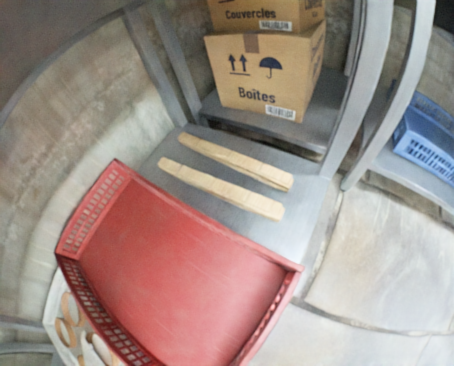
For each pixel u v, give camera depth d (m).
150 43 0.394
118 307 0.332
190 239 0.416
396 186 0.597
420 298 0.312
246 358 0.184
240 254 0.379
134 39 0.360
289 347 0.389
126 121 0.521
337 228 0.575
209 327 0.298
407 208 0.534
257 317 0.298
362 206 0.594
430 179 0.367
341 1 0.454
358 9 0.404
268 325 0.212
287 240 0.390
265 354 0.388
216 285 0.349
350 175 0.544
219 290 0.342
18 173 0.225
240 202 0.433
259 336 0.206
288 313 0.457
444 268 0.312
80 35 0.215
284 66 0.431
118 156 0.543
